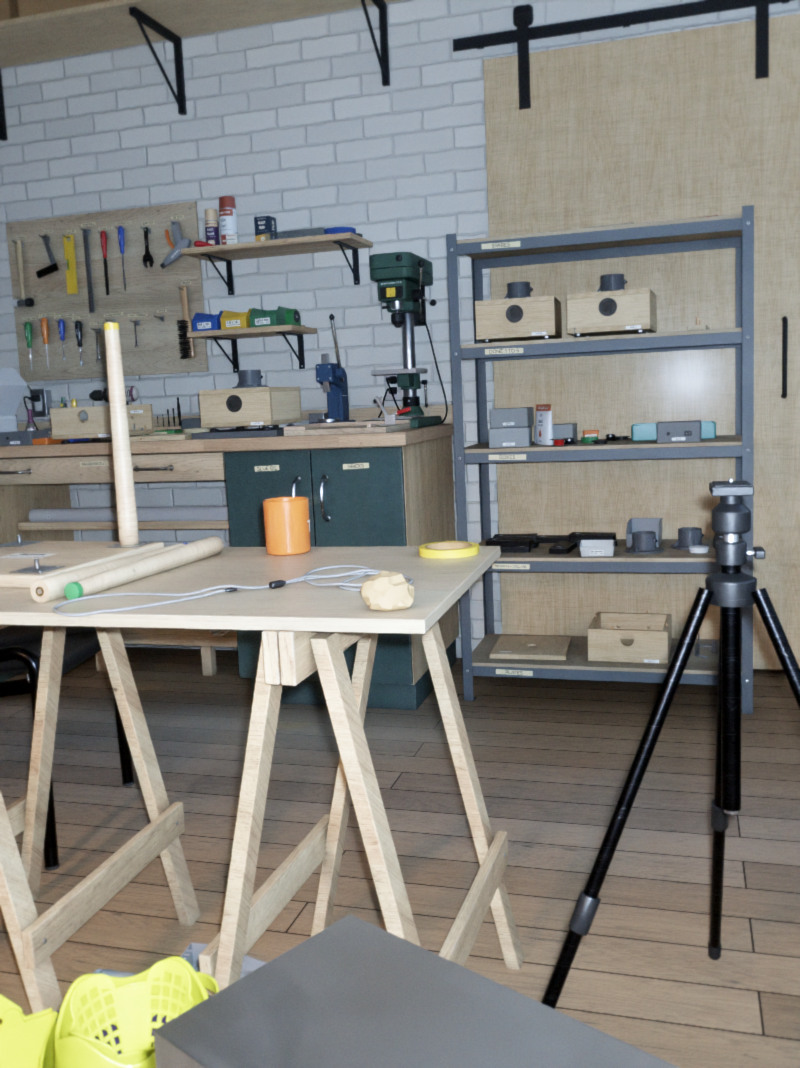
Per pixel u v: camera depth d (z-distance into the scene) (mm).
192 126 3728
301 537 1717
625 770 2558
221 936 1372
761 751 2645
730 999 1591
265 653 1232
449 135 3458
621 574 3433
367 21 3295
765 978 1642
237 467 3109
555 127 3285
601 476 3404
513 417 3225
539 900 1927
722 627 1256
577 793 2427
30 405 4108
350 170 3577
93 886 1616
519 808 2355
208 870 2115
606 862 1238
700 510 3326
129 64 3765
